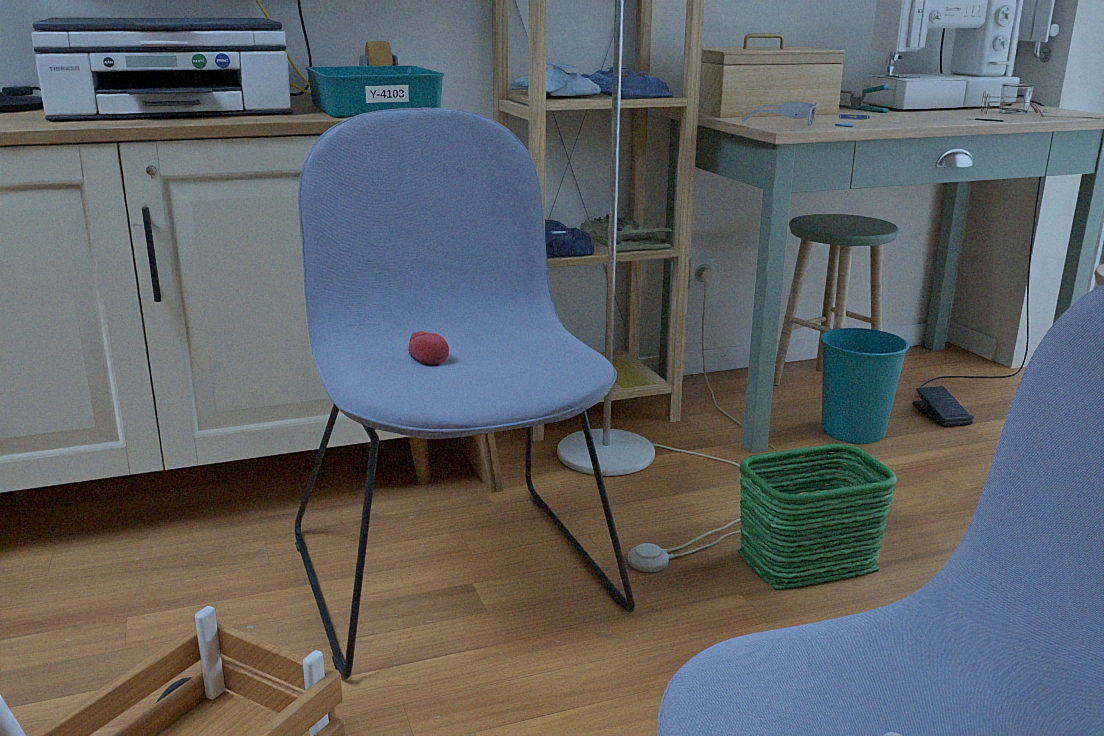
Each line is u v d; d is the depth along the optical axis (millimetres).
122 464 1891
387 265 1719
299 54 2222
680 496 2162
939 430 2504
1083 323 869
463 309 1762
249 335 1893
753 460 1888
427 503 2124
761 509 1804
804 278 2896
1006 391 2757
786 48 2436
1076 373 874
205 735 1351
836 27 2659
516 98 2327
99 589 1808
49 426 1822
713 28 2540
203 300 1842
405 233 1727
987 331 3003
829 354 2389
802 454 1922
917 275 3036
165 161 1739
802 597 1801
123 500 2126
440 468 2281
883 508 1815
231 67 1812
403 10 2267
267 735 1201
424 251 1744
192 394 1897
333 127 1659
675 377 2497
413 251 1736
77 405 1827
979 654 891
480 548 1953
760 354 2280
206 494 2154
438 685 1564
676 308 2431
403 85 1853
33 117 1809
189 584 1826
